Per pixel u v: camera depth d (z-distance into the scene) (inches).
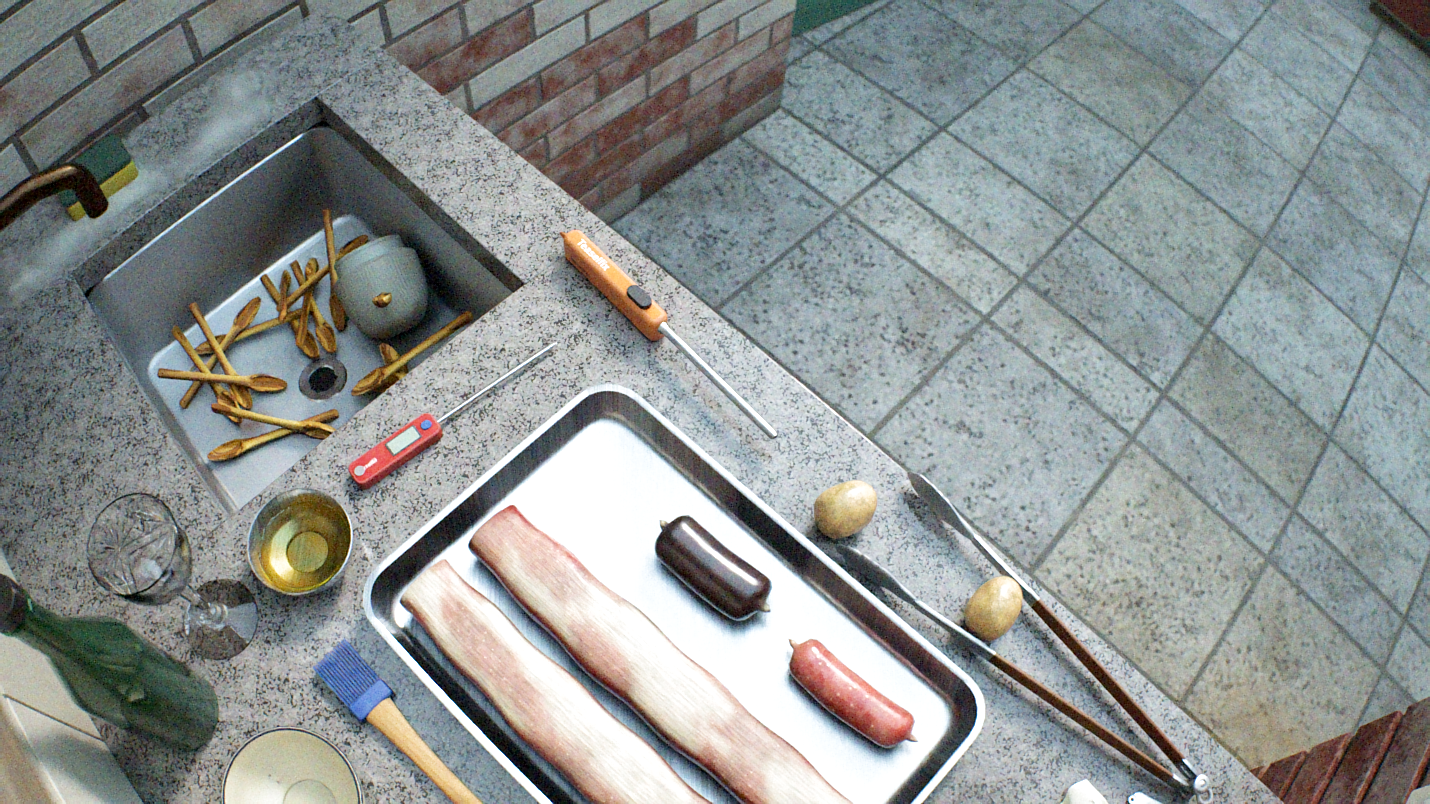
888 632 28.05
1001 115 90.87
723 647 28.24
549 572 27.42
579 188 74.21
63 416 31.00
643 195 82.11
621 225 81.37
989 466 71.45
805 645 27.14
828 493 29.10
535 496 30.41
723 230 81.53
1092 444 72.71
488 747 25.35
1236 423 74.27
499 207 36.29
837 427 32.15
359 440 31.18
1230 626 65.27
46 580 27.80
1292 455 72.95
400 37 50.13
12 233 35.36
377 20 47.84
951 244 82.00
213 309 42.72
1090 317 78.84
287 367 41.43
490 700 25.92
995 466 71.47
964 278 80.21
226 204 39.32
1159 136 91.33
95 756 23.49
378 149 37.73
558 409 32.07
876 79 92.32
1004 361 76.23
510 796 25.77
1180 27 102.42
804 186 84.45
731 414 32.24
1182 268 82.48
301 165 41.47
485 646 26.24
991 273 80.65
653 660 26.24
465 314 40.22
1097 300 79.83
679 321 33.98
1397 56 107.62
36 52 32.69
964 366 75.82
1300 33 106.00
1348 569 67.57
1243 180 89.28
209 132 38.28
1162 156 89.80
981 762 26.68
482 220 35.95
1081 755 26.75
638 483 30.79
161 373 38.84
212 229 39.58
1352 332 80.13
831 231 81.99
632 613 26.96
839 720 27.22
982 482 70.76
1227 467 72.13
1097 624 65.30
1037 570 67.36
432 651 27.73
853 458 31.61
